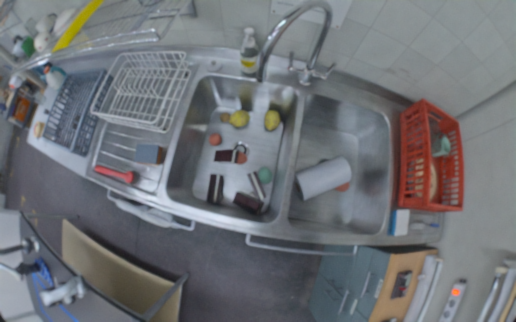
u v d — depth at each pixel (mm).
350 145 893
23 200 1200
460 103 480
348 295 740
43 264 443
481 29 159
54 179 1363
